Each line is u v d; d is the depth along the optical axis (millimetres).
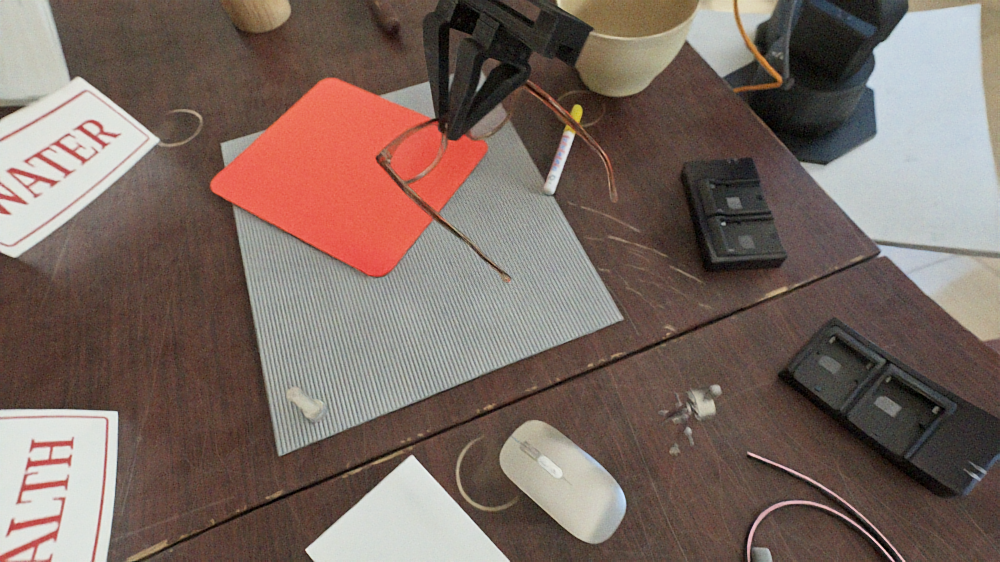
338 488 457
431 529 432
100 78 727
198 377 513
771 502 437
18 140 585
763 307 523
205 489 462
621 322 521
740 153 620
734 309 524
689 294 533
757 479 446
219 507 455
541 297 535
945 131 735
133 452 482
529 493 429
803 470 448
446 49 371
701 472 450
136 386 512
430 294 543
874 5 605
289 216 596
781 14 792
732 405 477
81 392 512
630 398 484
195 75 730
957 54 800
